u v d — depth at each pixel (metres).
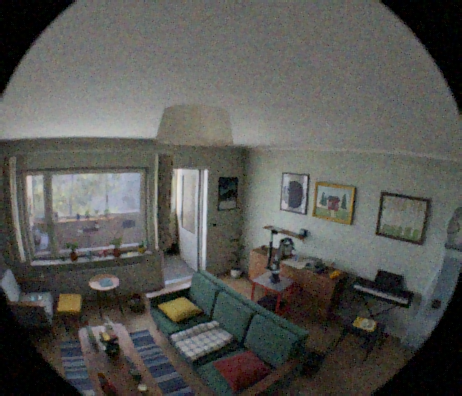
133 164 3.119
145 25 0.422
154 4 0.335
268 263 2.929
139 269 3.264
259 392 1.096
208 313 2.303
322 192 3.065
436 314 1.347
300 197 3.389
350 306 2.629
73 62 0.532
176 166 3.550
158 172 3.263
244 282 4.048
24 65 0.401
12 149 1.857
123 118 1.606
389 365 1.424
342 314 2.714
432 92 0.494
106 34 0.423
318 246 3.152
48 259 2.421
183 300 2.464
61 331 1.844
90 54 0.514
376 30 0.325
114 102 1.132
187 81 0.891
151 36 0.486
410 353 1.444
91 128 1.918
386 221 2.276
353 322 1.926
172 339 1.803
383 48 0.391
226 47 0.579
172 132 1.133
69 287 2.517
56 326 1.891
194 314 2.280
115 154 2.924
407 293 1.831
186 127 1.115
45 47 0.365
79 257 2.746
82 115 1.335
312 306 2.699
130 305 2.722
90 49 0.481
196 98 1.160
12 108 0.755
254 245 4.267
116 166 2.959
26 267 2.098
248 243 4.401
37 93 0.696
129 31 0.437
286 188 3.603
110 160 2.889
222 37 0.517
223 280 4.101
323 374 1.649
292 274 3.005
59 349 1.514
